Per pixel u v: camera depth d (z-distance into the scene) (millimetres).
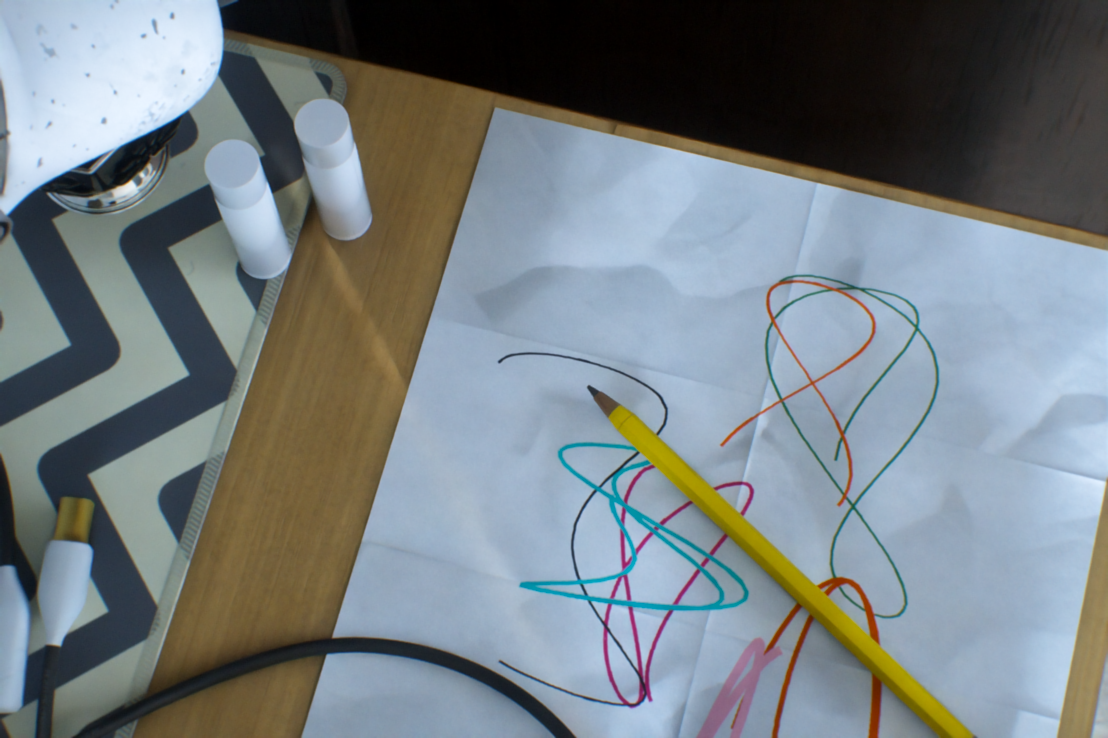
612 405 679
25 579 667
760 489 675
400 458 680
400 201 710
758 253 701
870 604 662
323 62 724
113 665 658
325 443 683
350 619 664
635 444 676
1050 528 669
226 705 656
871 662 650
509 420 684
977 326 692
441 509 675
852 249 701
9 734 651
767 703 653
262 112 718
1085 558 666
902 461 677
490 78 1133
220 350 691
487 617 663
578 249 703
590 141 715
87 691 655
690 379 687
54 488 676
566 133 716
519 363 690
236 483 679
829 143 1094
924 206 706
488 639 661
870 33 984
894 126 1058
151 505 674
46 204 708
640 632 661
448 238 705
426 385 688
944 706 652
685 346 691
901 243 702
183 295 697
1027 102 1002
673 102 1100
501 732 651
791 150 1113
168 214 707
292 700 656
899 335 691
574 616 663
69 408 685
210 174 636
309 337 695
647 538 670
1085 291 695
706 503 667
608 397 680
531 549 670
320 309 698
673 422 683
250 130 716
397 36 1119
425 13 1087
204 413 684
